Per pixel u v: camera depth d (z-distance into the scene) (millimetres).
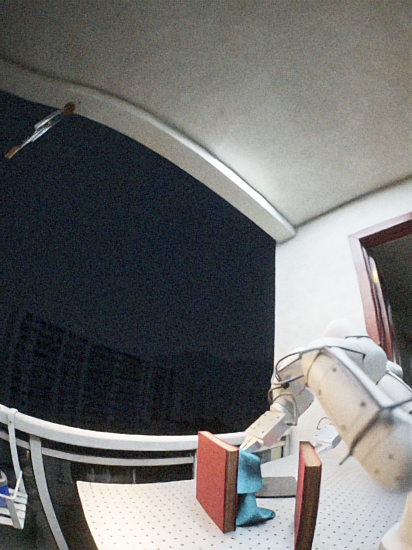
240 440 860
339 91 626
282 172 1212
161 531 243
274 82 634
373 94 578
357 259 1196
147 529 234
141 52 300
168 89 627
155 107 726
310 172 1190
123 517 247
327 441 612
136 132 792
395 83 439
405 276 2193
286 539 263
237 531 293
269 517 357
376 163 1026
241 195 1300
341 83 572
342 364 239
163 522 280
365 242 1249
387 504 333
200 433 492
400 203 1072
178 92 660
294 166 1160
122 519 237
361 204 1290
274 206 1501
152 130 804
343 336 387
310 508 246
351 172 1137
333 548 208
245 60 497
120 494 342
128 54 277
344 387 226
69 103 351
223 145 1034
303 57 451
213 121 874
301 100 728
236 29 272
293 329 1394
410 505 149
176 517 314
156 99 674
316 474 270
